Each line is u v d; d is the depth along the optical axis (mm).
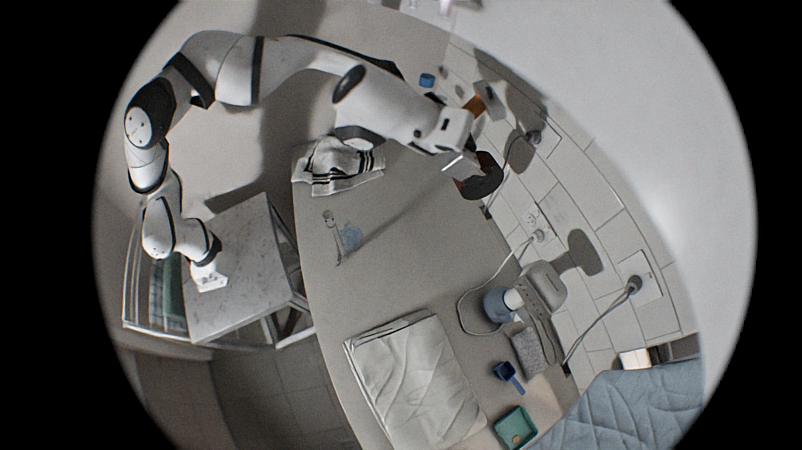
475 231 734
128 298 341
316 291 544
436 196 781
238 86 192
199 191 689
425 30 600
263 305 551
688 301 197
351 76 239
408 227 697
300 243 603
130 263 416
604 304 408
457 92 740
